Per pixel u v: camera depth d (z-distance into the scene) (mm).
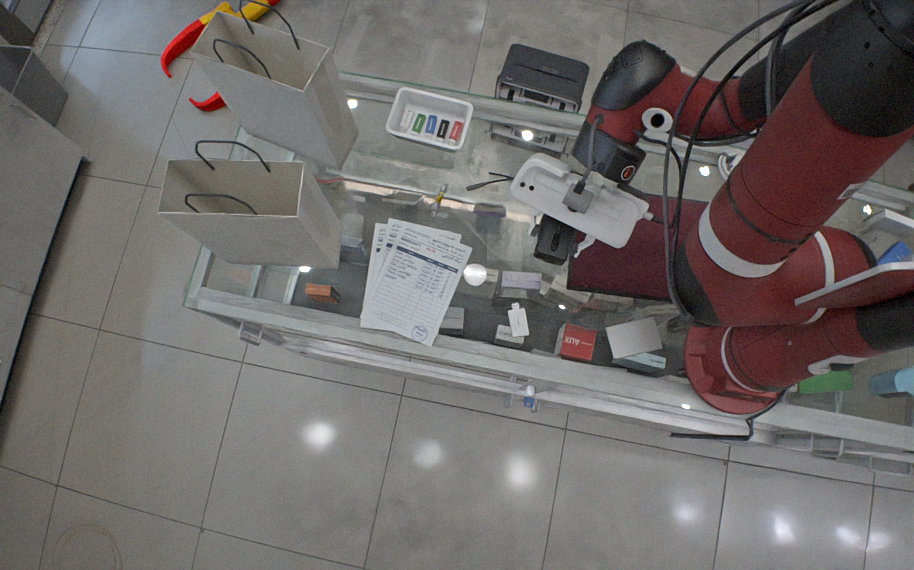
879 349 619
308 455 1899
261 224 819
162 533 1840
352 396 1941
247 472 1886
